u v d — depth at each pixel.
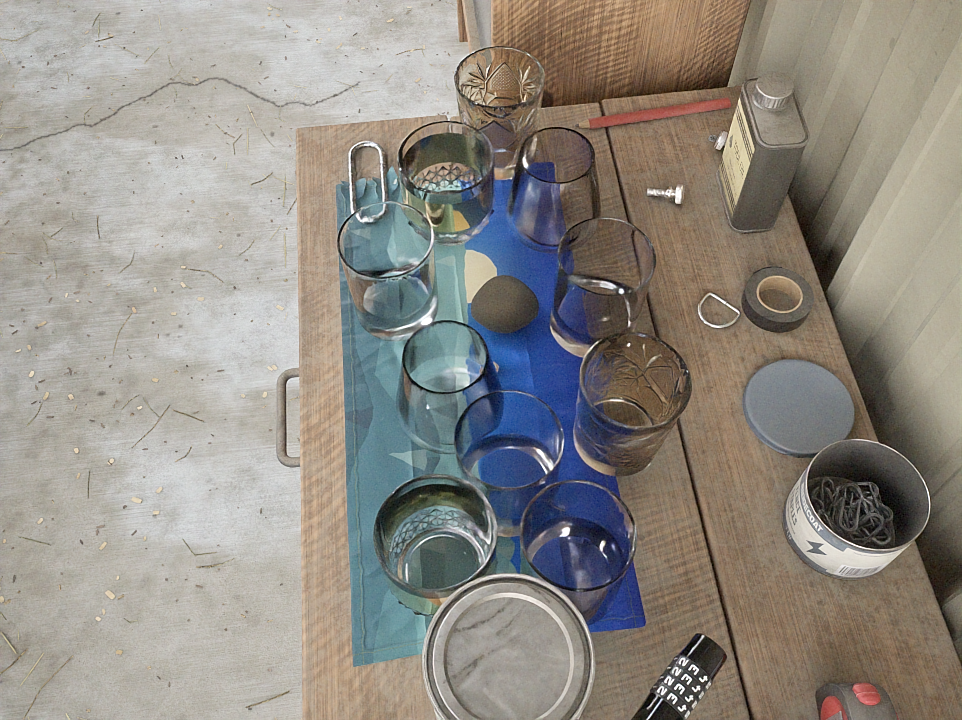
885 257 0.808
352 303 0.897
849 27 0.867
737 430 0.821
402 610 0.745
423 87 2.240
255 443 1.767
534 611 0.624
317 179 0.978
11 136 2.180
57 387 1.838
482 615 0.623
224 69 2.283
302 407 0.841
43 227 2.042
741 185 0.889
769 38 0.993
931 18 0.731
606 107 1.024
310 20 2.367
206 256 1.995
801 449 0.801
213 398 1.818
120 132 2.182
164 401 1.817
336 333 0.881
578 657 0.605
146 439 1.776
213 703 1.530
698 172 0.973
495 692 0.599
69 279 1.970
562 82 1.084
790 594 0.747
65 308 1.933
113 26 2.366
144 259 1.993
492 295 0.850
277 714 1.520
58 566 1.653
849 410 0.820
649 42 1.048
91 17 2.384
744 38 1.137
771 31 0.986
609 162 0.983
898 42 0.783
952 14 0.712
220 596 1.620
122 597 1.622
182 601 1.617
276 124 2.187
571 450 0.813
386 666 0.724
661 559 0.764
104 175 2.115
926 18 0.738
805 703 0.706
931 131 0.695
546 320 0.882
